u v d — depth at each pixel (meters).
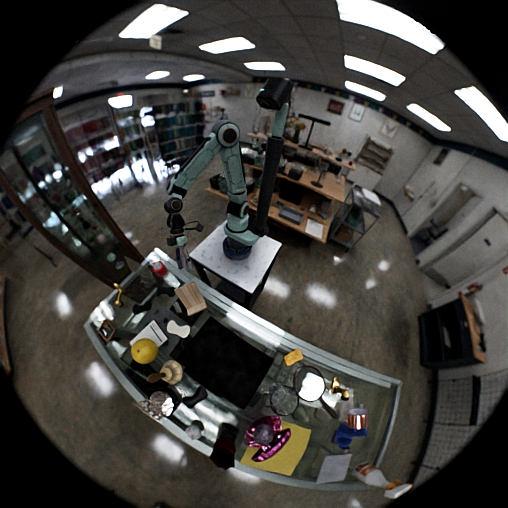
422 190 2.743
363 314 1.551
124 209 2.118
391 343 1.320
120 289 0.458
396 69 0.725
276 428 0.279
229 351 0.436
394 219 3.557
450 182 1.688
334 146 4.304
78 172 0.355
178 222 0.374
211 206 2.410
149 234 1.845
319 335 1.357
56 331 0.729
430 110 1.123
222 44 1.223
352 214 1.935
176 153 2.934
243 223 0.589
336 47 0.870
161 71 1.831
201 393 0.337
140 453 0.402
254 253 0.793
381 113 2.662
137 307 0.460
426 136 2.239
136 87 2.733
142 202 2.292
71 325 0.858
